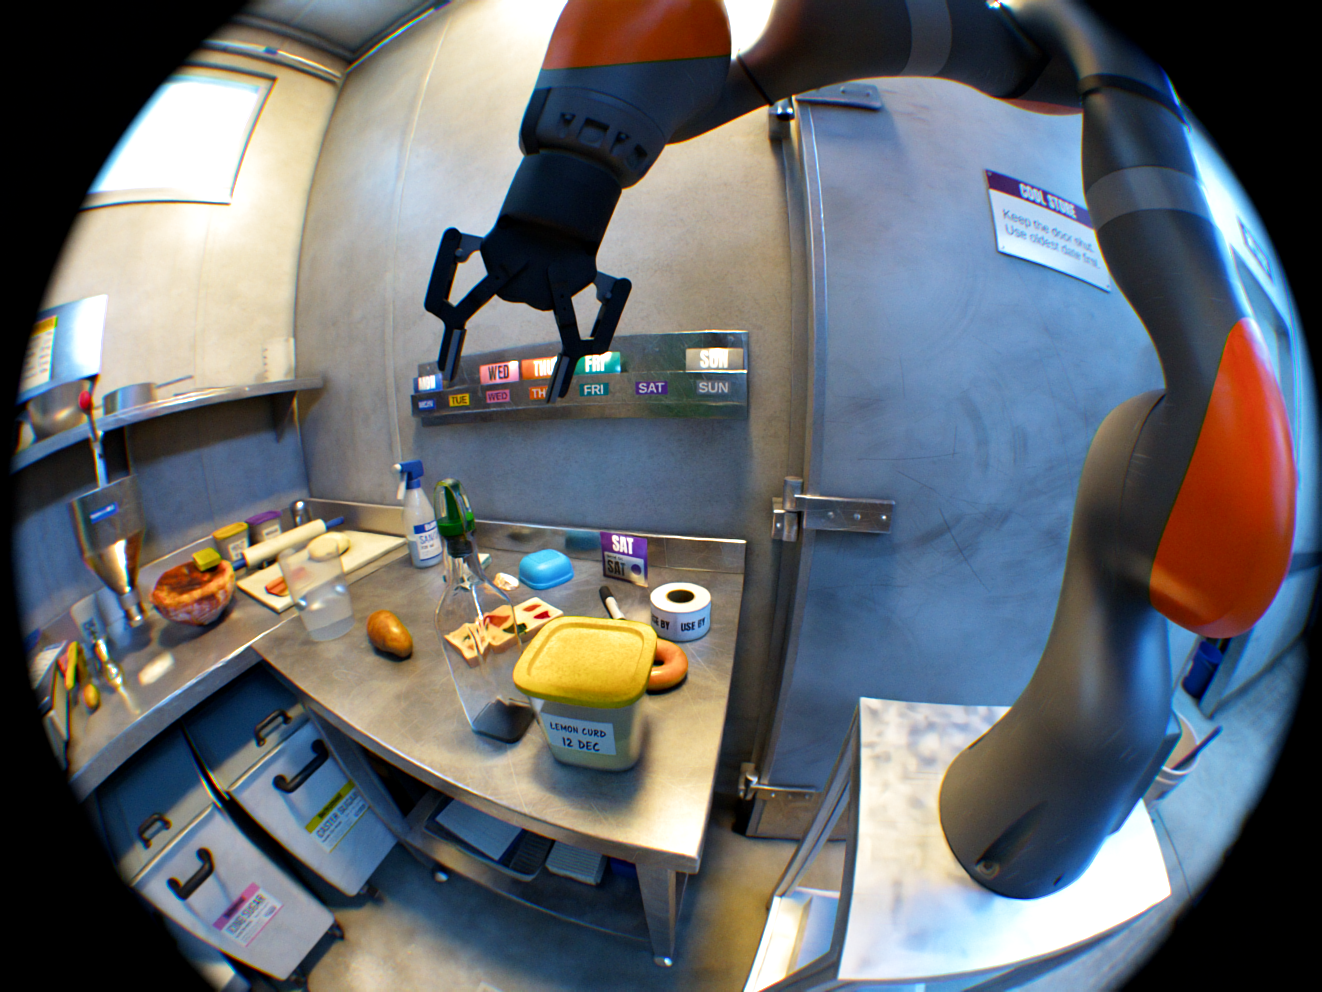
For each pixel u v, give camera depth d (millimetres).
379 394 877
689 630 548
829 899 544
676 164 574
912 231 451
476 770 316
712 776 328
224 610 508
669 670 452
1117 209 87
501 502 870
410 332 801
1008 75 91
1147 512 126
